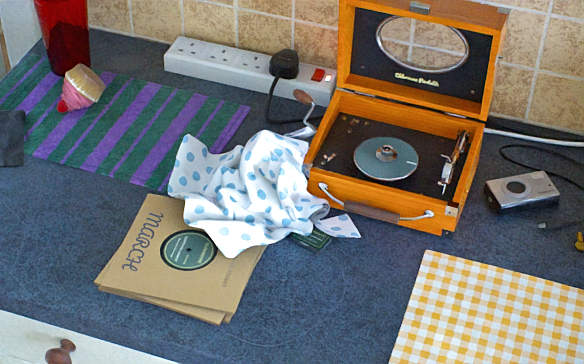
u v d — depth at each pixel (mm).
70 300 1340
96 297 1344
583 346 1293
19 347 1478
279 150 1434
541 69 1563
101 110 1633
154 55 1755
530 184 1488
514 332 1309
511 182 1488
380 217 1411
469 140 1499
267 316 1324
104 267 1385
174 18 1743
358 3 1413
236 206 1428
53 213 1461
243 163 1408
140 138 1582
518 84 1594
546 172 1539
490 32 1367
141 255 1383
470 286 1367
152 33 1781
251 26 1698
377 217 1413
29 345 1465
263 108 1649
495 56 1391
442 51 1604
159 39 1785
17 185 1504
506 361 1274
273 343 1291
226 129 1602
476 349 1287
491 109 1641
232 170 1462
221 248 1377
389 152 1433
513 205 1461
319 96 1645
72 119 1615
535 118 1624
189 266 1371
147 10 1752
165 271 1362
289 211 1403
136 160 1544
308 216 1381
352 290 1360
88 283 1363
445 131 1504
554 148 1584
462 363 1271
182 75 1713
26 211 1464
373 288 1363
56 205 1474
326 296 1351
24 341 1463
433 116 1494
